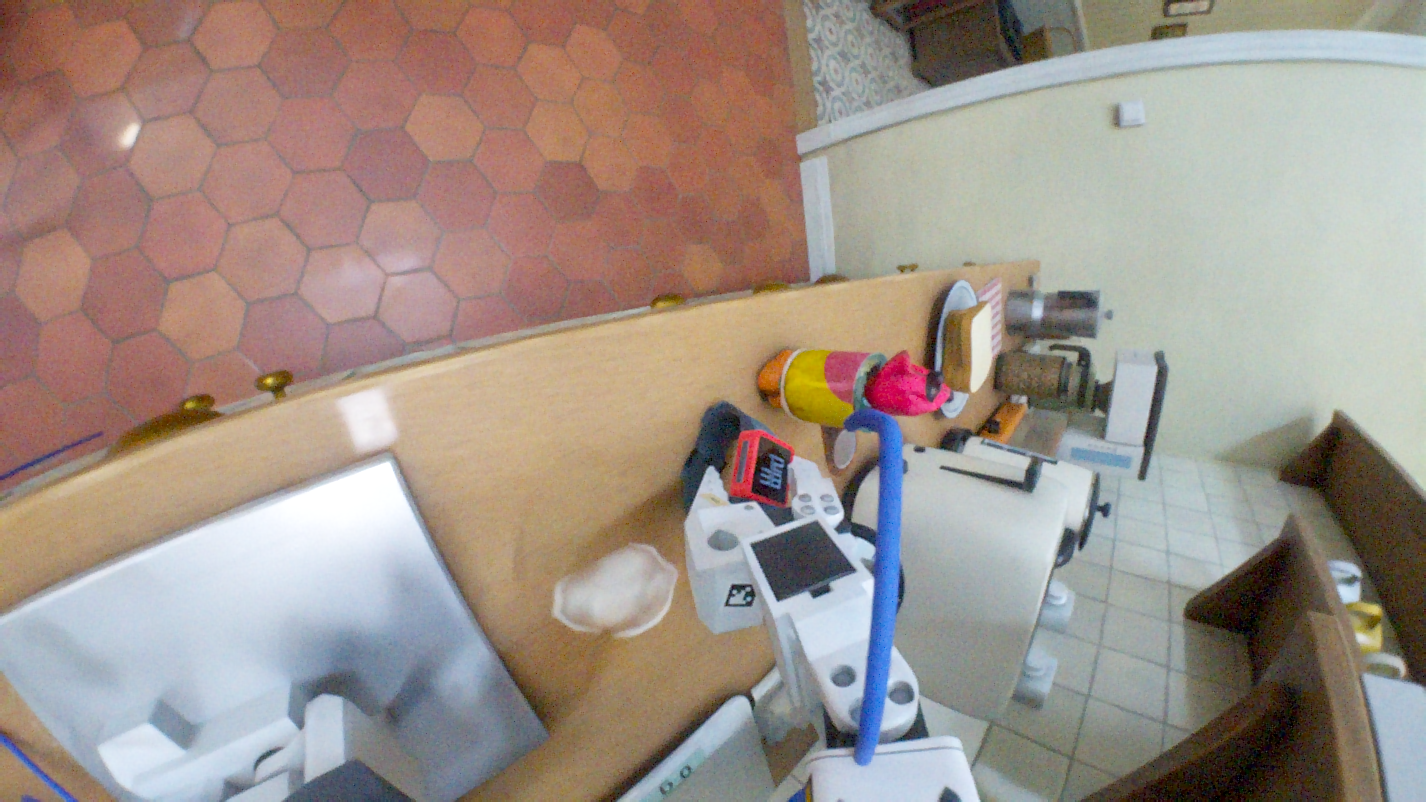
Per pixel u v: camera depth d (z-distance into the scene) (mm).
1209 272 808
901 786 64
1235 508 698
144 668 68
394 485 134
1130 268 952
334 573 120
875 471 399
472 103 769
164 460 84
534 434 184
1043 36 1924
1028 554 282
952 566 320
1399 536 333
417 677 143
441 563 150
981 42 1824
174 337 465
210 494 96
